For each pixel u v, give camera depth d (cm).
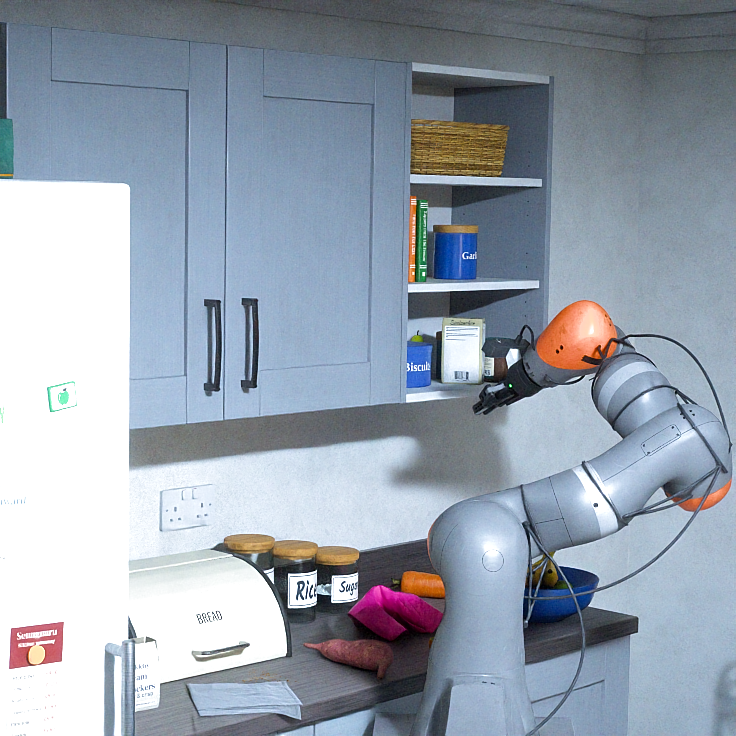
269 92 347.1
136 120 325.4
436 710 313.0
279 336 355.3
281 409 355.7
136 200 326.8
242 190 343.9
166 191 331.7
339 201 364.6
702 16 464.9
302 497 407.2
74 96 315.1
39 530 272.7
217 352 337.2
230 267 343.1
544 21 453.5
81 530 278.6
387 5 412.3
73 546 277.7
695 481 315.0
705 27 471.3
